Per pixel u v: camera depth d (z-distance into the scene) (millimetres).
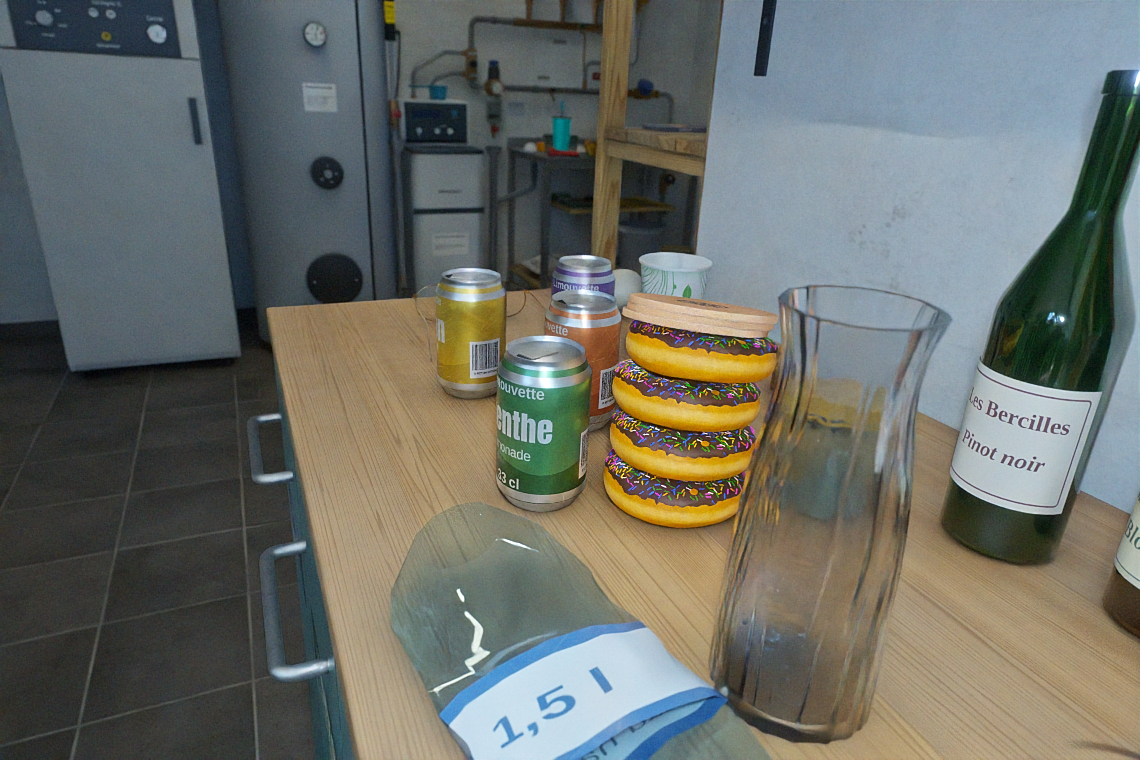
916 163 730
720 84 996
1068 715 379
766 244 948
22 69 2542
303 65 2850
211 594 1805
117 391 2881
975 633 432
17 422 2605
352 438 624
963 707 379
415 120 3412
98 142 2694
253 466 805
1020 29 625
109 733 1428
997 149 654
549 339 535
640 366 523
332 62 2886
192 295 2993
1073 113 594
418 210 3361
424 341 859
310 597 719
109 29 2608
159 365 3145
